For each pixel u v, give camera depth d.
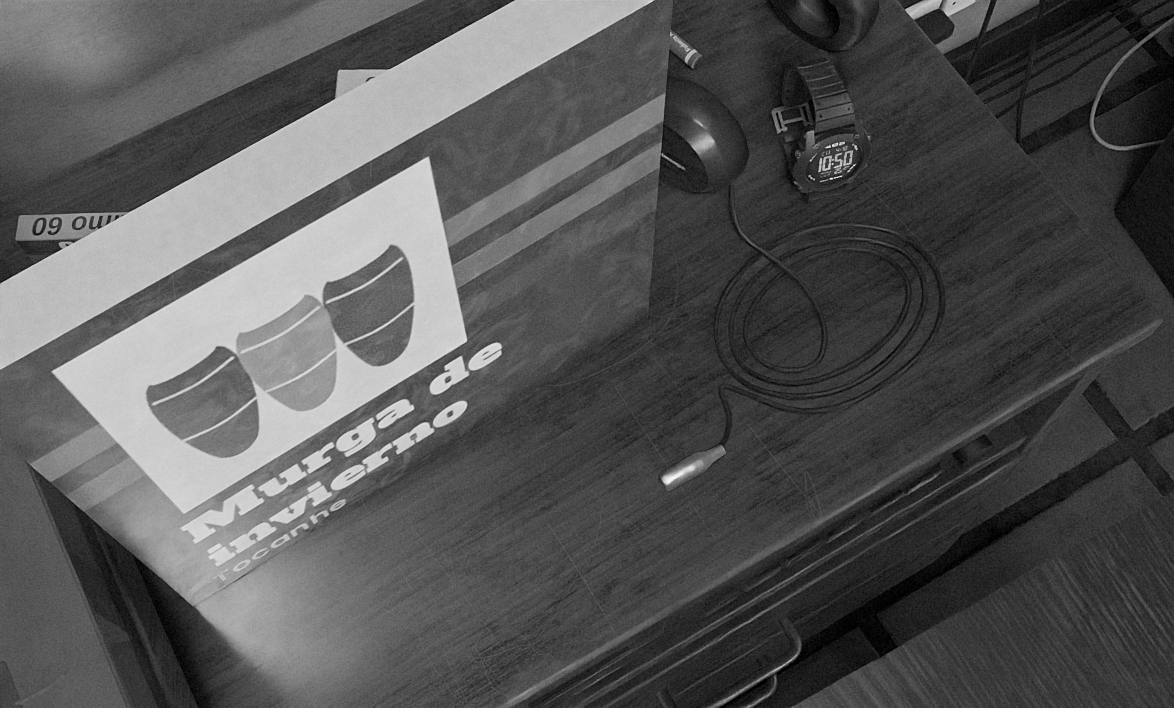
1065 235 0.854
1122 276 0.841
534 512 0.784
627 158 0.642
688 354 0.824
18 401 0.504
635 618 0.757
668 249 0.854
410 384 0.700
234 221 0.506
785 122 0.882
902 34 0.920
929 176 0.873
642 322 0.829
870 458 0.794
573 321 0.763
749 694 1.365
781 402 0.810
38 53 0.866
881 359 0.821
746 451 0.797
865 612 1.401
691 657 0.971
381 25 0.931
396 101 0.527
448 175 0.558
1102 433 1.475
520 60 0.534
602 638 0.753
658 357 0.824
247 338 0.566
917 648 0.602
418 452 0.781
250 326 0.560
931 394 0.811
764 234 0.858
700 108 0.805
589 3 0.545
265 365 0.594
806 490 0.787
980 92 1.656
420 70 0.533
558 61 0.539
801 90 0.856
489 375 0.752
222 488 0.666
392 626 0.758
